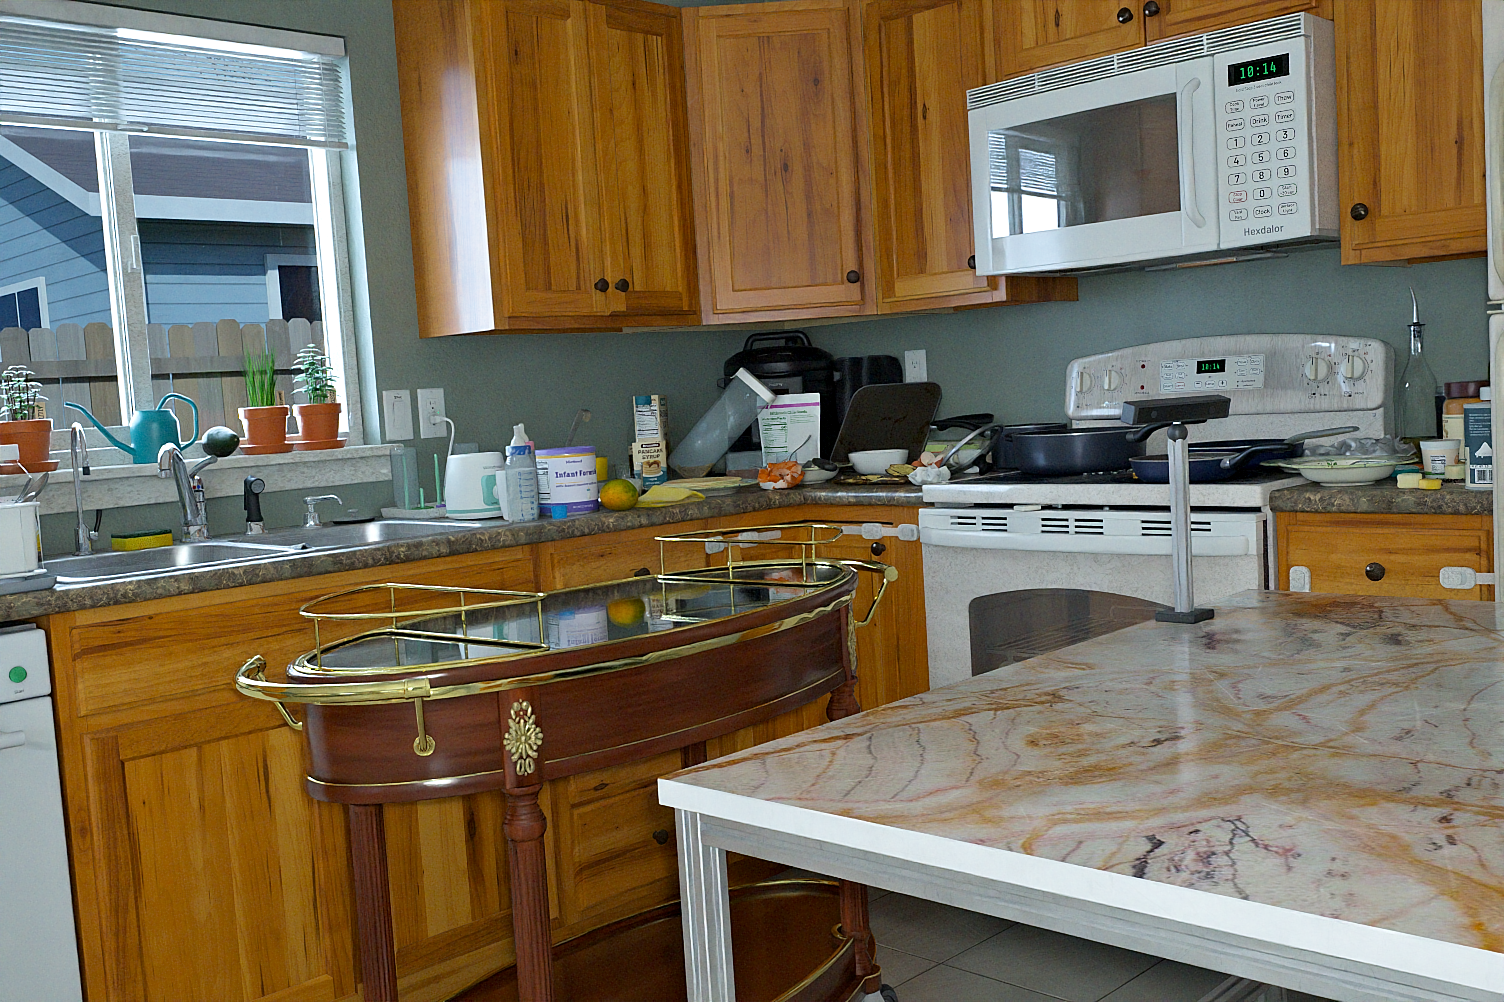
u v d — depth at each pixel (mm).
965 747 1400
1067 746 1380
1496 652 1679
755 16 3477
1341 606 2047
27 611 2153
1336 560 2476
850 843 1198
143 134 2918
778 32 3482
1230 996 2131
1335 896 957
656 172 3429
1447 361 2918
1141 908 1015
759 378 3793
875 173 3495
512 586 2776
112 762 2248
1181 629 1948
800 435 3702
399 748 1825
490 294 3123
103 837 2240
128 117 2901
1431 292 2926
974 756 1365
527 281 3170
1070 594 2823
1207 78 2757
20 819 2172
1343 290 3051
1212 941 999
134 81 2893
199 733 2345
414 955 2633
